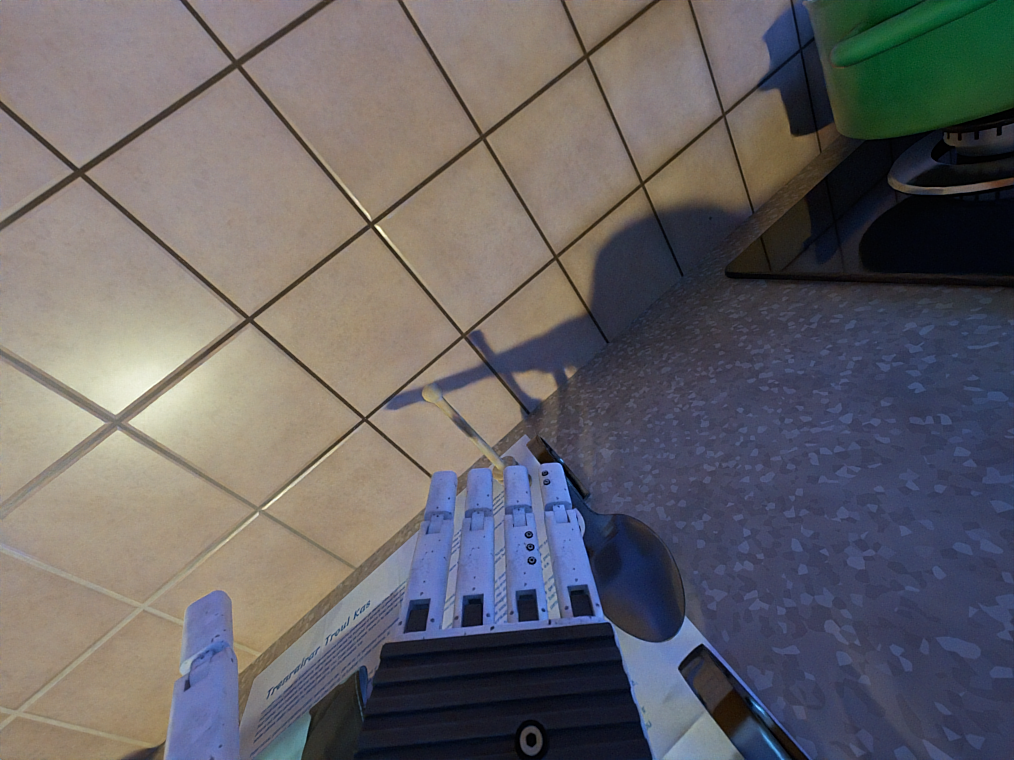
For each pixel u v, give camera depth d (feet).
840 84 0.740
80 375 0.720
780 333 0.770
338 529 0.999
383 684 0.331
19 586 0.778
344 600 0.972
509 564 0.480
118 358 0.733
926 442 0.488
